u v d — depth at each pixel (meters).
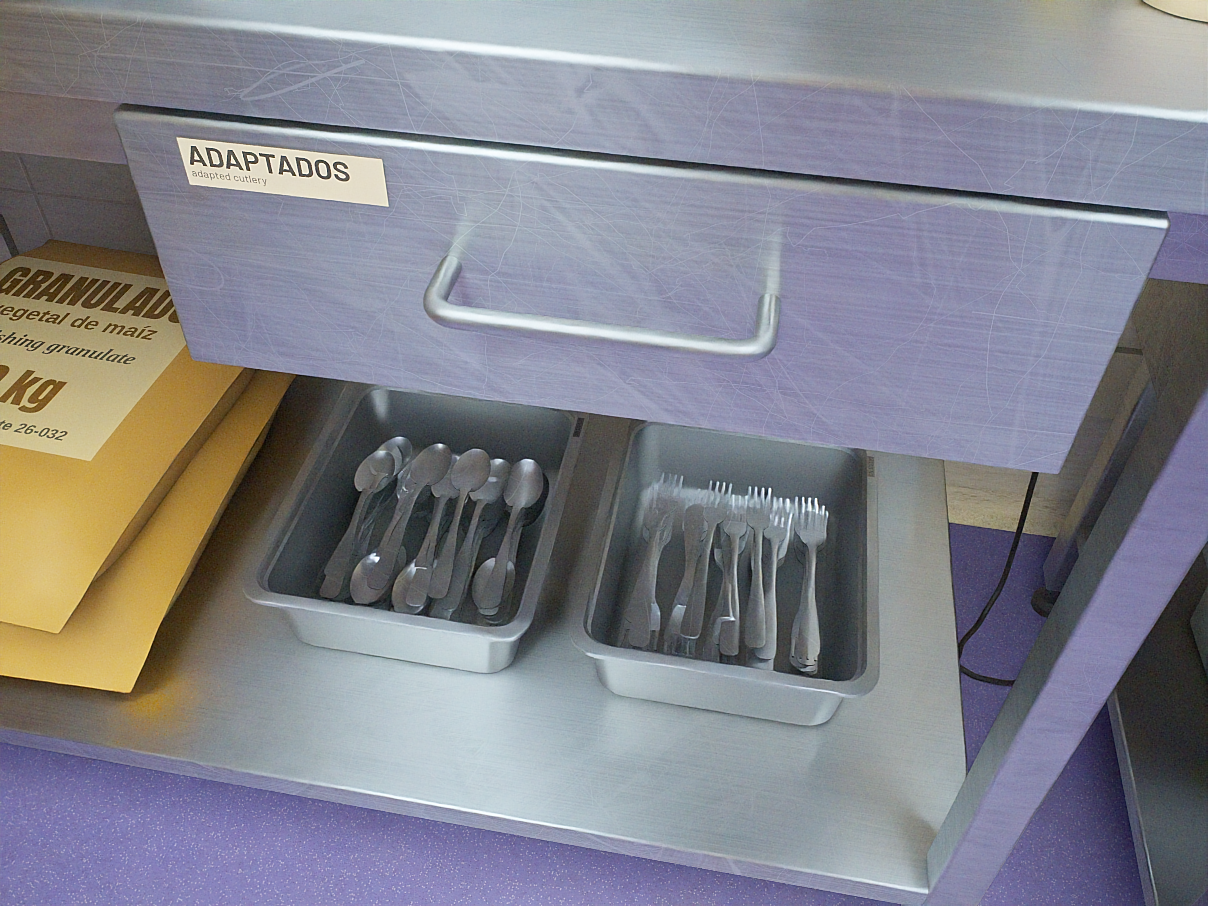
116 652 0.938
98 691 0.978
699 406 0.497
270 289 0.494
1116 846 1.118
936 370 0.459
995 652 1.293
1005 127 0.380
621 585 1.073
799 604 1.063
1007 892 1.080
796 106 0.389
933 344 0.450
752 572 1.092
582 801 0.908
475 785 0.917
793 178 0.413
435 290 0.444
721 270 0.443
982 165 0.392
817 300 0.445
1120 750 1.017
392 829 1.117
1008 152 0.387
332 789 0.916
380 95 0.415
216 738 0.945
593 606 0.949
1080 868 1.100
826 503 1.147
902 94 0.379
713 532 1.041
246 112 0.432
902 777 0.929
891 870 0.869
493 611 0.999
